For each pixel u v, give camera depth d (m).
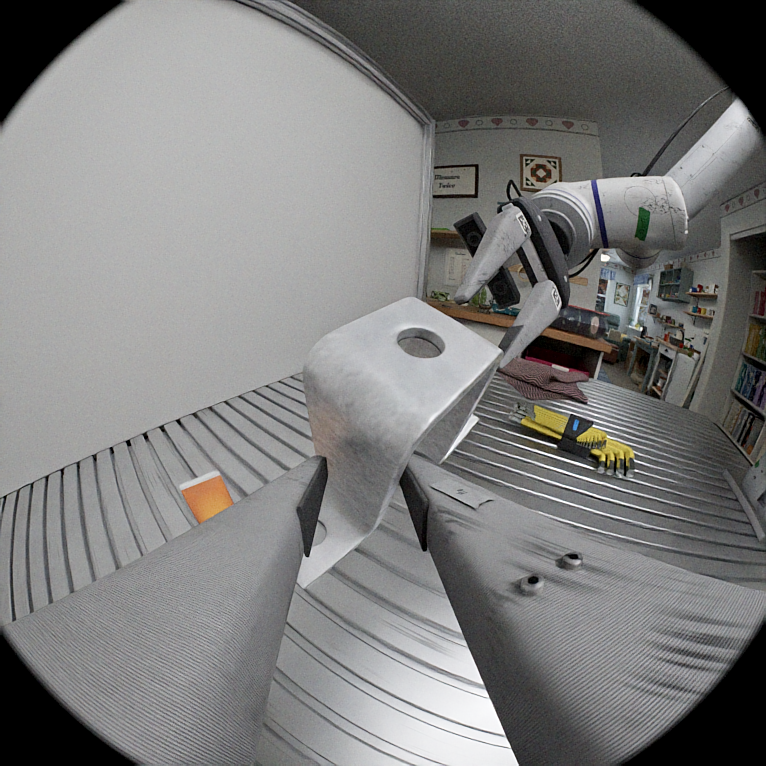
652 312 3.338
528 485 0.314
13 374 0.128
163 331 0.350
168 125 0.210
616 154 1.020
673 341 2.087
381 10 0.385
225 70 0.215
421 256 0.978
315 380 0.076
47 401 0.186
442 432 0.130
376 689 0.108
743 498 0.138
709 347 1.096
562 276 0.204
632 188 0.169
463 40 0.529
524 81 0.721
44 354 0.175
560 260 0.206
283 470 0.328
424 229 0.926
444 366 0.073
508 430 0.449
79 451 0.239
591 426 0.388
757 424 0.553
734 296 0.751
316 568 0.104
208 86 0.216
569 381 0.690
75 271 0.193
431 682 0.107
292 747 0.050
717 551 0.107
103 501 0.208
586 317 0.916
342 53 0.355
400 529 0.256
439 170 1.530
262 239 0.460
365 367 0.070
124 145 0.171
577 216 0.203
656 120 0.452
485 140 1.278
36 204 0.095
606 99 0.556
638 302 4.390
